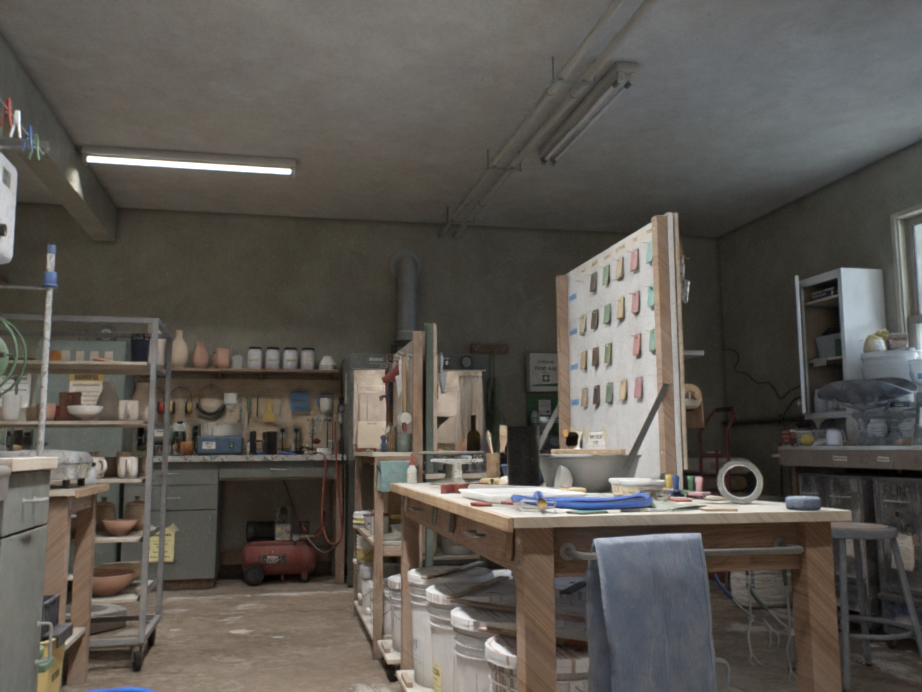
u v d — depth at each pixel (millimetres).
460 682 2301
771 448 6528
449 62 4013
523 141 5046
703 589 1696
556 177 5719
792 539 1868
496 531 1968
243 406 6374
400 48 3872
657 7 3530
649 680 1639
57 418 3875
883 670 3592
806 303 5687
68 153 4910
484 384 6133
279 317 6526
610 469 2597
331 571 6336
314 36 3757
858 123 4814
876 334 5115
